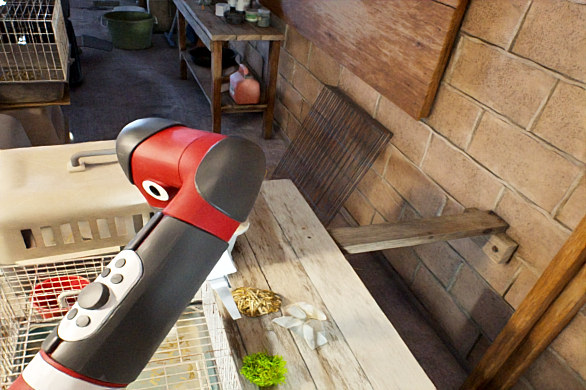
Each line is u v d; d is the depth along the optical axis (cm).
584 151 122.9
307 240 130.6
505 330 145.8
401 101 185.9
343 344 102.0
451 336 189.3
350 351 100.6
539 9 128.9
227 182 49.8
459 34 159.2
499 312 161.4
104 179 101.7
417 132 189.3
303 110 298.0
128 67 436.0
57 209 94.1
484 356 156.9
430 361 187.1
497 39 144.0
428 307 201.2
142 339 45.7
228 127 347.3
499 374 158.7
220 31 281.1
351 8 210.9
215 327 83.1
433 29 161.6
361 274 226.1
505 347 147.2
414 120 190.0
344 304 111.7
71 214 95.3
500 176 151.5
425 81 170.0
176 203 49.1
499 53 144.4
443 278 188.1
